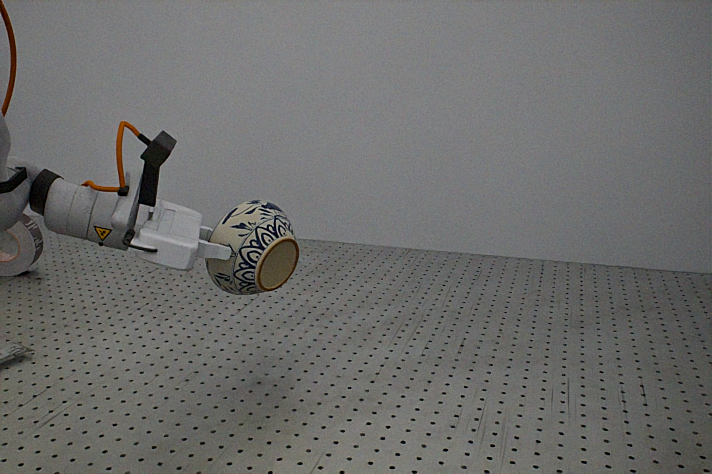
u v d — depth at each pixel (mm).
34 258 1343
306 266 1375
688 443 751
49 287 1280
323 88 1444
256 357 977
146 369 946
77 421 817
